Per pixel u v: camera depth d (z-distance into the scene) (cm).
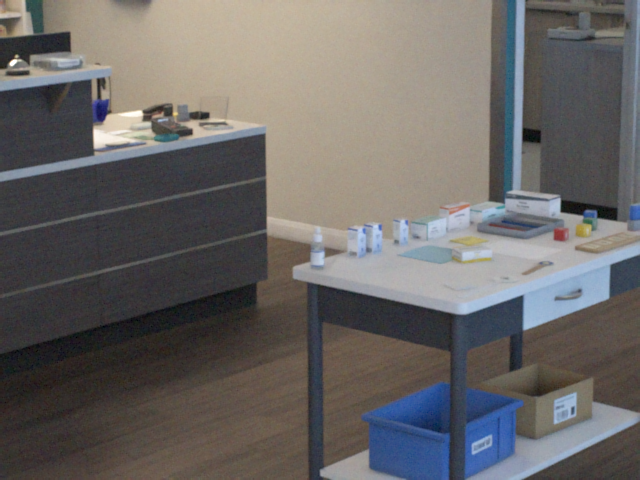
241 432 517.3
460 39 694.5
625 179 790.4
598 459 491.7
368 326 404.7
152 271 617.6
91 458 495.6
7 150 557.7
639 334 621.4
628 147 784.8
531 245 435.8
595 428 453.9
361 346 608.5
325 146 756.7
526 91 1036.3
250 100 783.8
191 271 633.4
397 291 391.7
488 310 393.4
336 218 759.9
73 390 559.9
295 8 754.2
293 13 755.6
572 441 443.9
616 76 787.5
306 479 477.5
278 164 778.8
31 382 568.9
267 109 777.3
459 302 380.2
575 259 420.5
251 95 782.8
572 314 649.5
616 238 439.0
